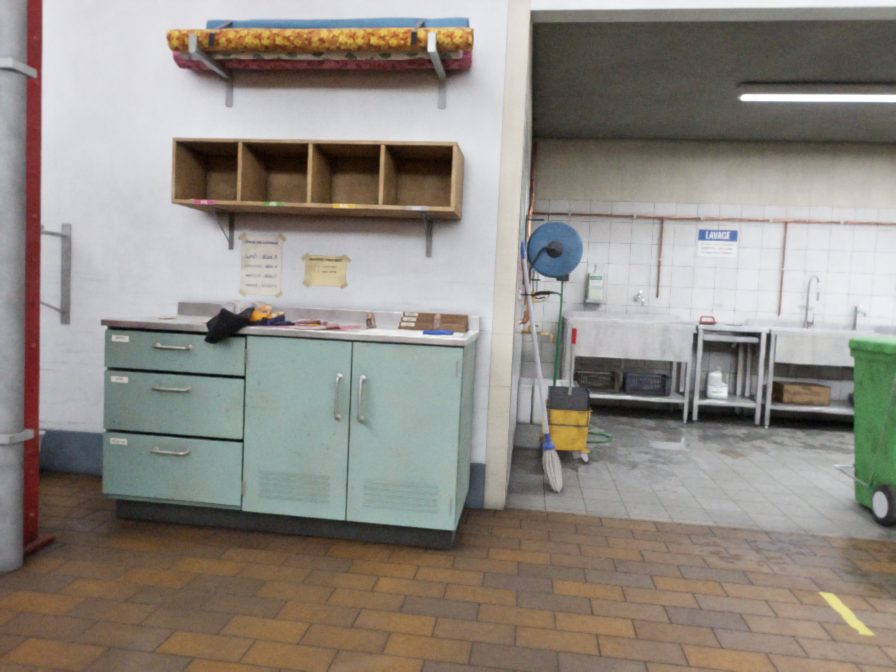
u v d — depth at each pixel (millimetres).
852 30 3606
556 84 4740
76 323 3356
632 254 6255
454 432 2505
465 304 3086
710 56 4075
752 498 3499
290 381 2581
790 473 4073
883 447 3225
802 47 3870
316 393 2570
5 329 2180
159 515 2763
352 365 2545
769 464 4284
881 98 4442
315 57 2912
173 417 2655
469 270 3075
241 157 2883
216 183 3206
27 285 2362
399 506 2549
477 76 3022
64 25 3279
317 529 2673
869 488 3277
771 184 6062
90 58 3269
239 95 3178
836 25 3553
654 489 3583
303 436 2586
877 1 2784
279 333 2566
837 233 6004
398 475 2543
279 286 3201
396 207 2802
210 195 3214
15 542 2246
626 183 6233
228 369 2613
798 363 5507
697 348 5624
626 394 5838
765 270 6103
